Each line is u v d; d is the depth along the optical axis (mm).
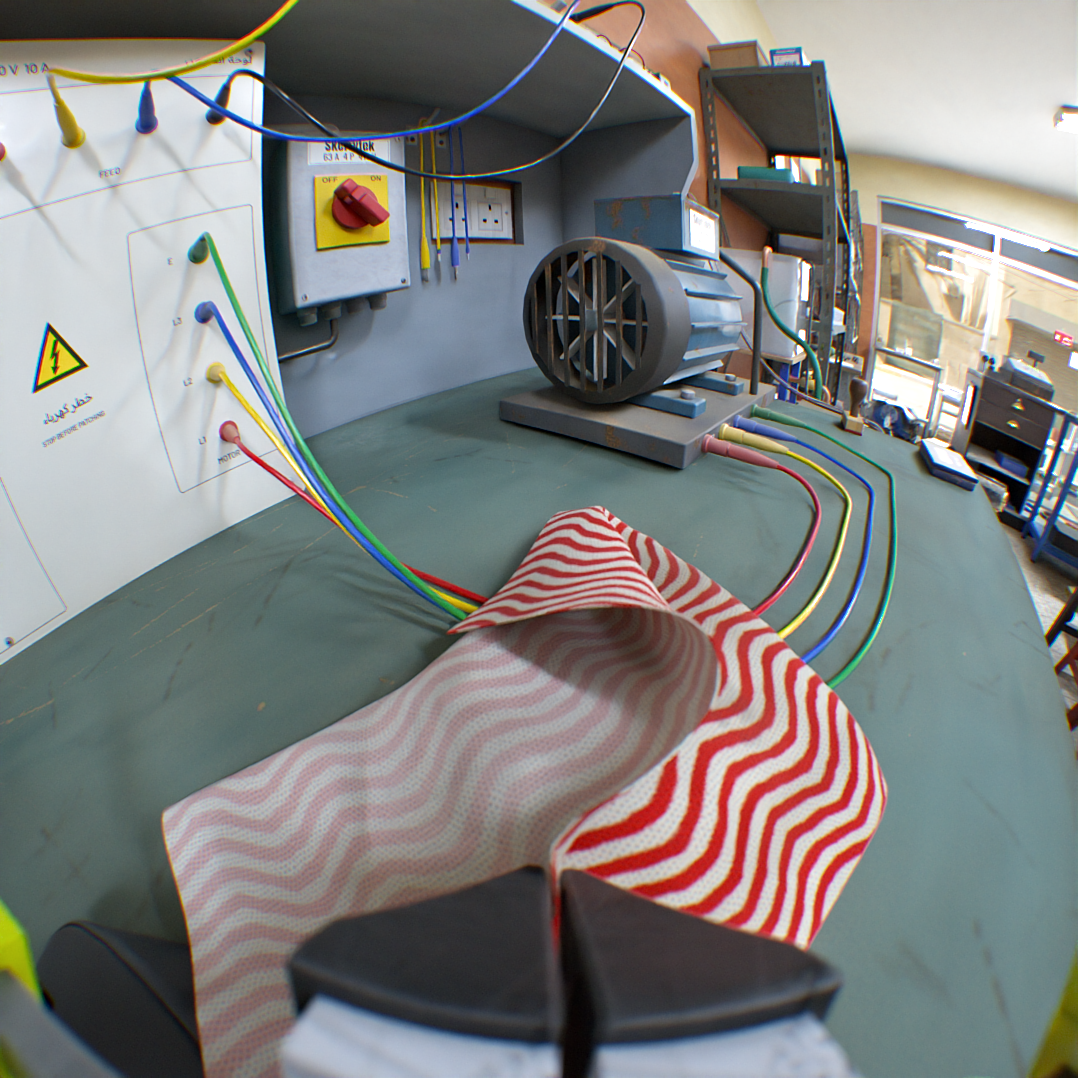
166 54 73
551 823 84
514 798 91
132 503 200
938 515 249
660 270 269
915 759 101
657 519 256
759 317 379
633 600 125
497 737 108
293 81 199
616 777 89
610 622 172
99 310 136
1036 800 60
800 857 80
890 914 57
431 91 299
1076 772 57
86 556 175
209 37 94
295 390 405
